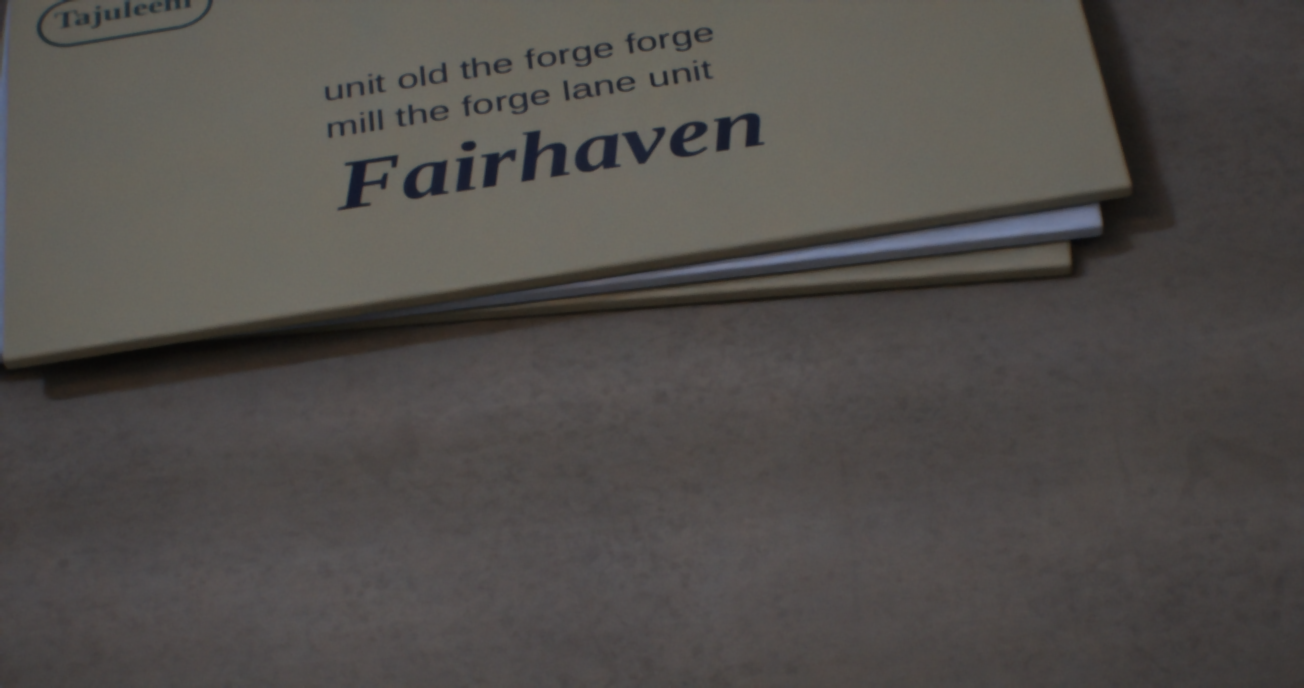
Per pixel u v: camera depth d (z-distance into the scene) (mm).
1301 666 676
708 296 748
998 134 756
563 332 749
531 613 703
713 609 699
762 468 721
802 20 784
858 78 771
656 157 762
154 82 793
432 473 729
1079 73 765
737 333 744
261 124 781
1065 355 731
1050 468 713
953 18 779
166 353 758
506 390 741
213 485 733
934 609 694
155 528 727
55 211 771
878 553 704
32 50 805
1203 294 737
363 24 798
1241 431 713
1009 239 744
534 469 727
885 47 776
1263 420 715
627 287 748
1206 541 697
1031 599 693
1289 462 707
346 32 797
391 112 779
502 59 786
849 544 706
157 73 795
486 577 710
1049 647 685
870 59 774
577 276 745
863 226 744
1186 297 737
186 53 798
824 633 693
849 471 718
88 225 767
